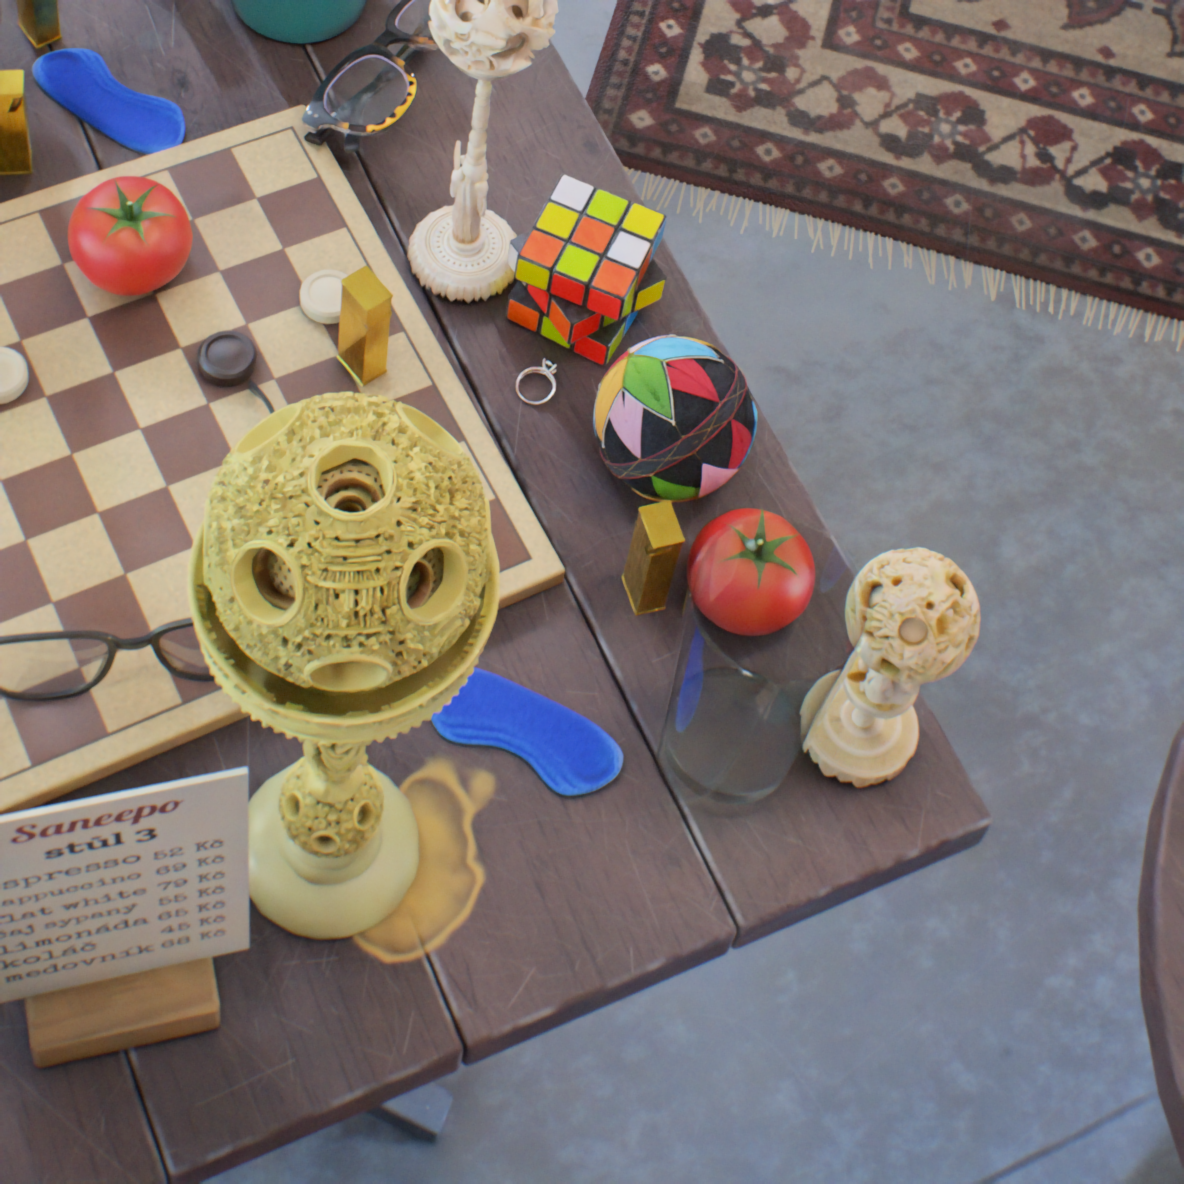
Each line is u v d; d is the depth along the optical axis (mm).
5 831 811
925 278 2165
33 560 1066
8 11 1272
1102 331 2151
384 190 1228
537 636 1084
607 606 1097
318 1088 953
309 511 757
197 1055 955
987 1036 1750
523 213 1229
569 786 1039
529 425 1152
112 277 1126
